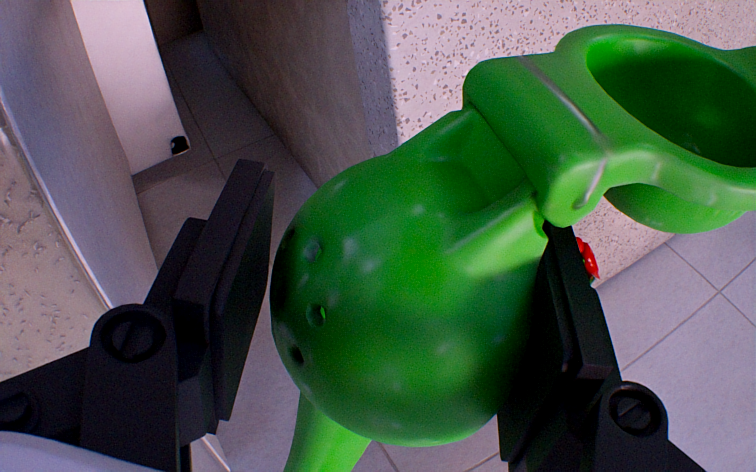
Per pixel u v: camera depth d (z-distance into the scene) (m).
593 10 0.273
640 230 0.430
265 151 0.648
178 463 0.061
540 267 0.099
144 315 0.075
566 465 0.080
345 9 0.319
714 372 0.371
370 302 0.094
